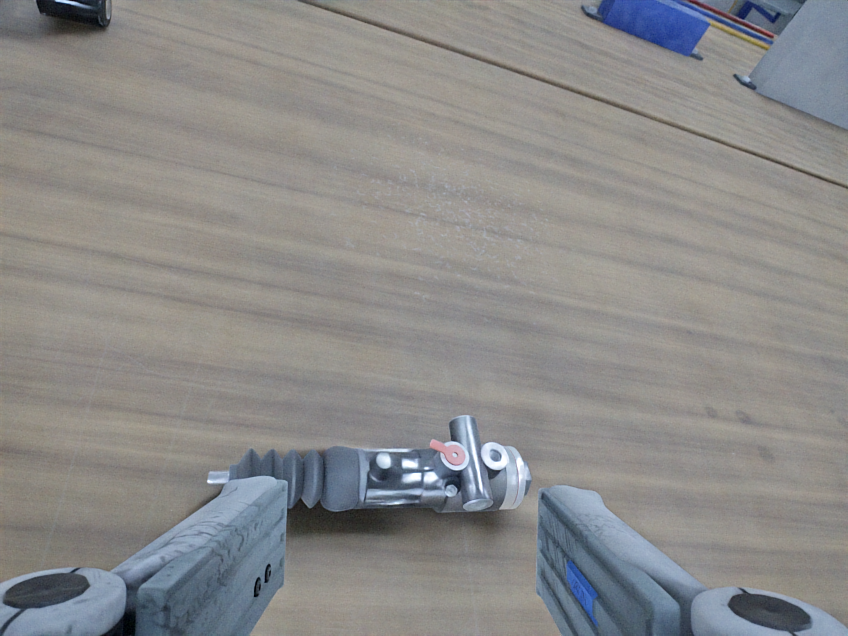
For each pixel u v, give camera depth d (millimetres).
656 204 430
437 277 286
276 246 262
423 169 349
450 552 193
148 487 173
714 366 316
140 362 200
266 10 424
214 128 305
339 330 241
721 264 401
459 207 334
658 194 443
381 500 182
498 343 269
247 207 272
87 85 293
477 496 175
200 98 319
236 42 376
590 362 283
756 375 325
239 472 170
